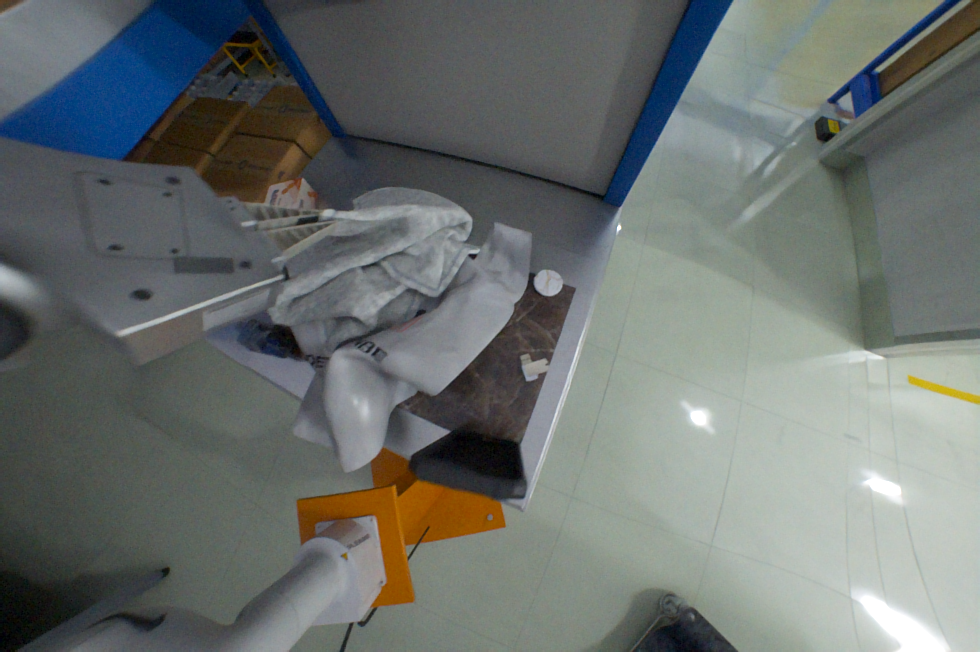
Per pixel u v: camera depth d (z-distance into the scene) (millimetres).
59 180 89
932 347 820
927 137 1020
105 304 82
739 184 1274
